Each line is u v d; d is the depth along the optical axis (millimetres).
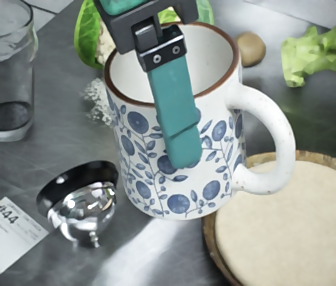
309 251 755
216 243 766
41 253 762
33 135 905
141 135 434
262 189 456
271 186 449
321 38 949
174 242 779
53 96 966
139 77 493
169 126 397
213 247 770
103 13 370
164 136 410
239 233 773
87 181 729
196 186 451
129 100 425
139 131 433
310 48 953
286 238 768
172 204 458
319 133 921
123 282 737
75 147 890
